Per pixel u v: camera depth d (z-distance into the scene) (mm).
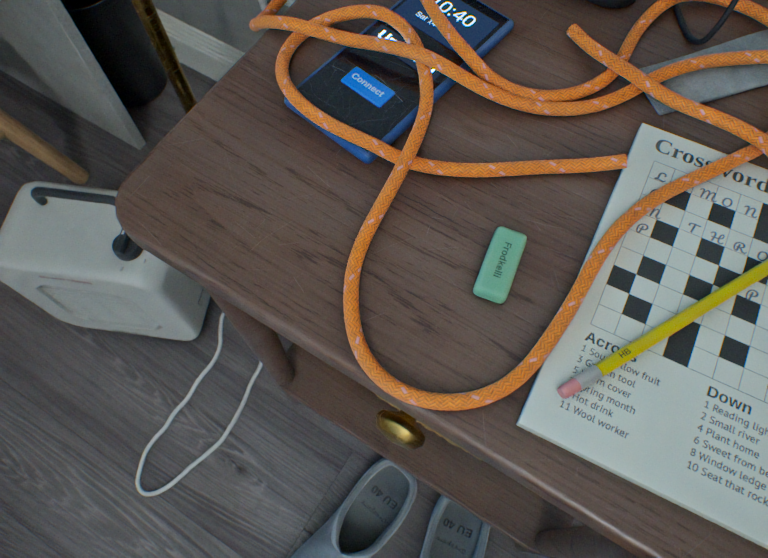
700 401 293
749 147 346
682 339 306
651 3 415
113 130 1027
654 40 401
